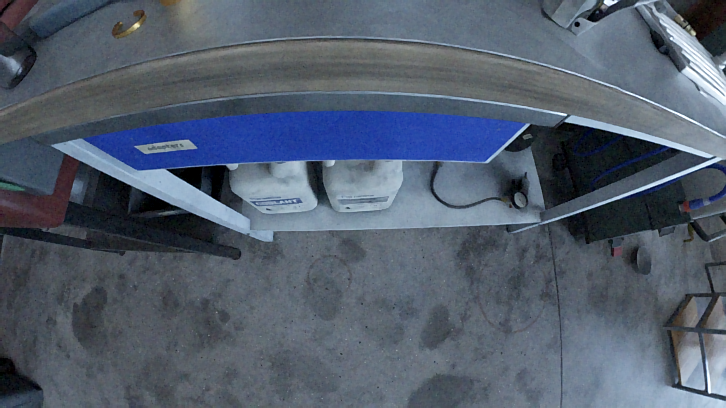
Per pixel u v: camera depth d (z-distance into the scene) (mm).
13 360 518
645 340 957
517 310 941
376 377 819
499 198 794
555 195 1116
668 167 355
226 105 139
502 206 806
